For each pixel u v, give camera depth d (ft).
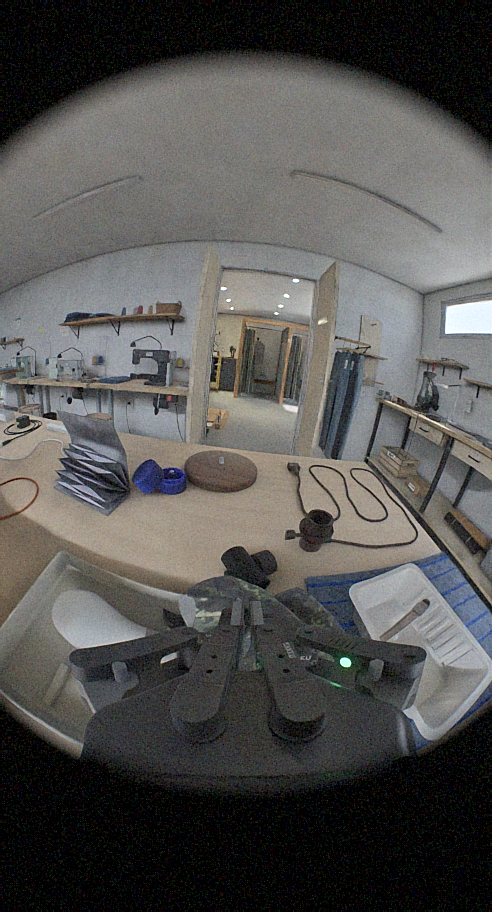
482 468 2.595
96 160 1.442
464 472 4.366
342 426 6.465
